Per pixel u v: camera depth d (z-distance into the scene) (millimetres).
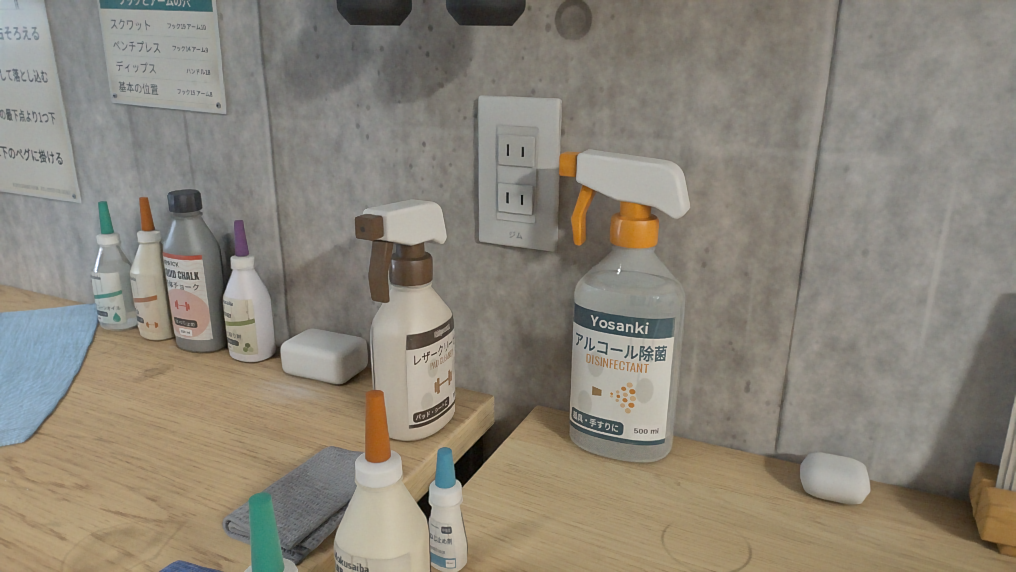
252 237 732
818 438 548
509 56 563
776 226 516
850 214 494
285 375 693
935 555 459
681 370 579
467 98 589
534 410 632
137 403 638
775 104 494
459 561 438
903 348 504
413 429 575
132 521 484
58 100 790
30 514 490
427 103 605
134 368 705
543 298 612
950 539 473
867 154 479
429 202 561
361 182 656
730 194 523
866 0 455
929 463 519
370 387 671
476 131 594
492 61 570
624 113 539
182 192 705
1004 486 472
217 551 457
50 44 771
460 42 577
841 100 476
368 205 661
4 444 570
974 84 444
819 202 500
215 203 740
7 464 547
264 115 681
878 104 468
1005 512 449
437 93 599
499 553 457
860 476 500
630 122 539
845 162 486
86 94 773
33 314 828
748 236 527
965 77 445
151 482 526
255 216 722
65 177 822
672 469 548
